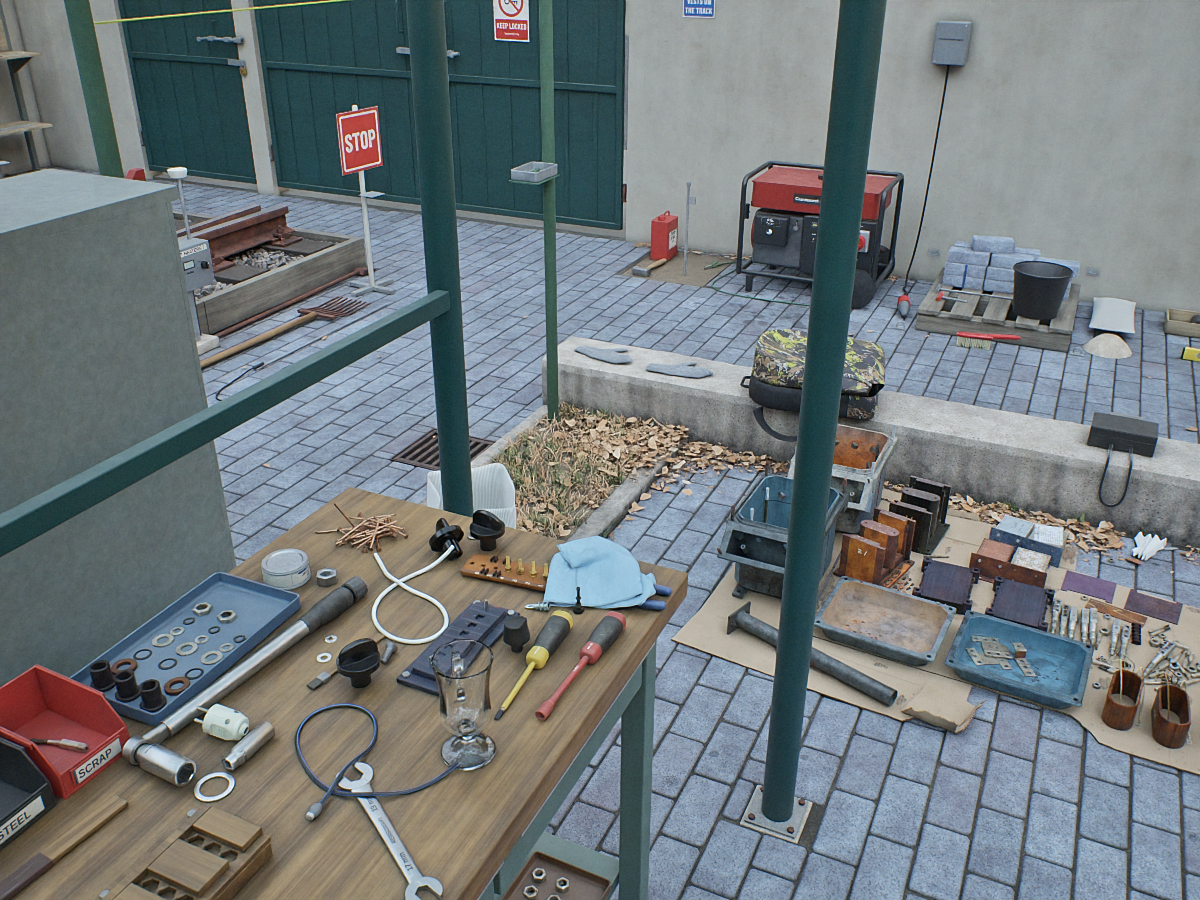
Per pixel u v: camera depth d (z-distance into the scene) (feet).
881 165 18.822
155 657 4.940
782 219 17.977
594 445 12.820
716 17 19.005
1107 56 16.669
